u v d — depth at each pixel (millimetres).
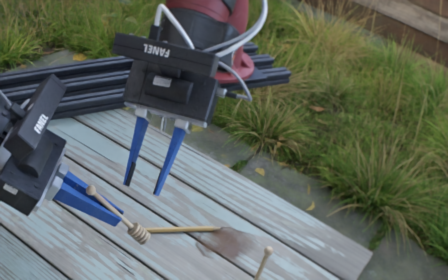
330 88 2558
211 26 655
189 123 682
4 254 805
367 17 2993
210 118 688
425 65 2851
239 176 966
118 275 784
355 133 2288
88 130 1051
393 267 1774
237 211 896
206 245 835
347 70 2720
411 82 2670
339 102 2550
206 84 666
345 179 1980
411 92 2611
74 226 855
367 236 1887
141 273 789
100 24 2783
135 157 714
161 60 614
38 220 861
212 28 655
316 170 2150
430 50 2784
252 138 2304
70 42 2847
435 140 2202
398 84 2792
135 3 3079
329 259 822
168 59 611
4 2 3066
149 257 813
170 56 609
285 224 878
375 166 2131
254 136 2166
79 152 997
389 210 1852
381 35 2975
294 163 2192
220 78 1140
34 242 826
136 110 700
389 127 2398
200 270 797
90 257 808
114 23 2930
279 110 2415
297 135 2159
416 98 2628
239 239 848
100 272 787
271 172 2140
